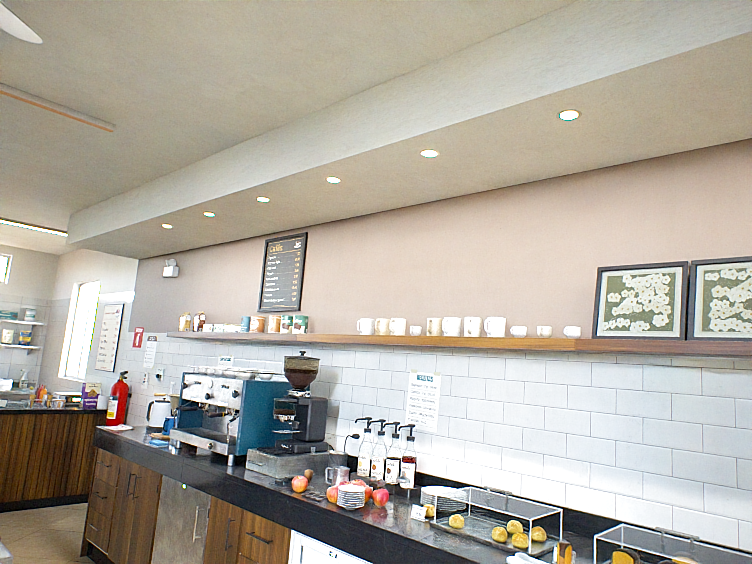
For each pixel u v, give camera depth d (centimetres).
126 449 359.1
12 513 474.2
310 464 286.7
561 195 243.8
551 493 224.5
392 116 226.7
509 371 247.0
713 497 185.8
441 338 251.9
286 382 318.4
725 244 196.0
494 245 263.9
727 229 196.3
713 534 184.0
